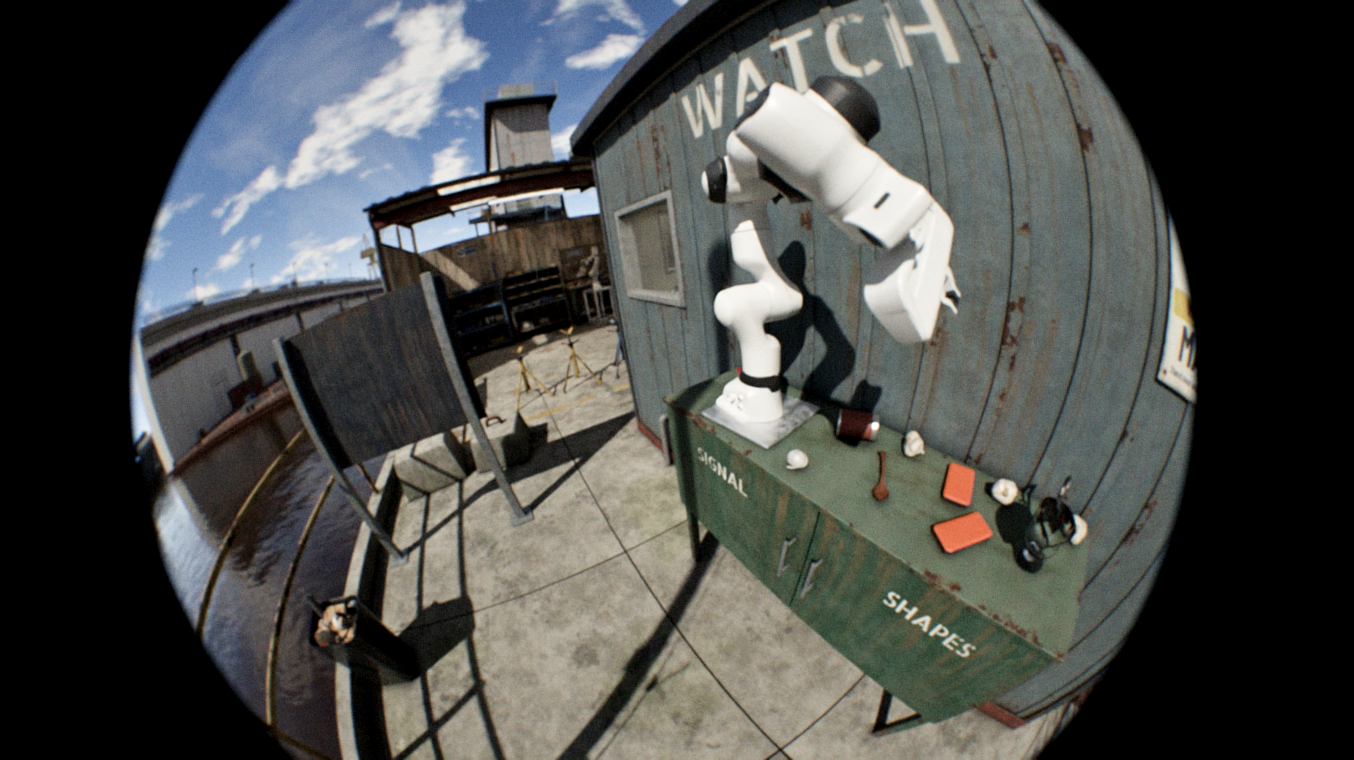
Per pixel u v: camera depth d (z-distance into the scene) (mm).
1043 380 351
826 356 921
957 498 470
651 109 1177
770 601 1242
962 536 388
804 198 297
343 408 1212
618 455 2519
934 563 382
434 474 2215
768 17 513
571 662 1043
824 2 358
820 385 977
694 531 1431
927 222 251
